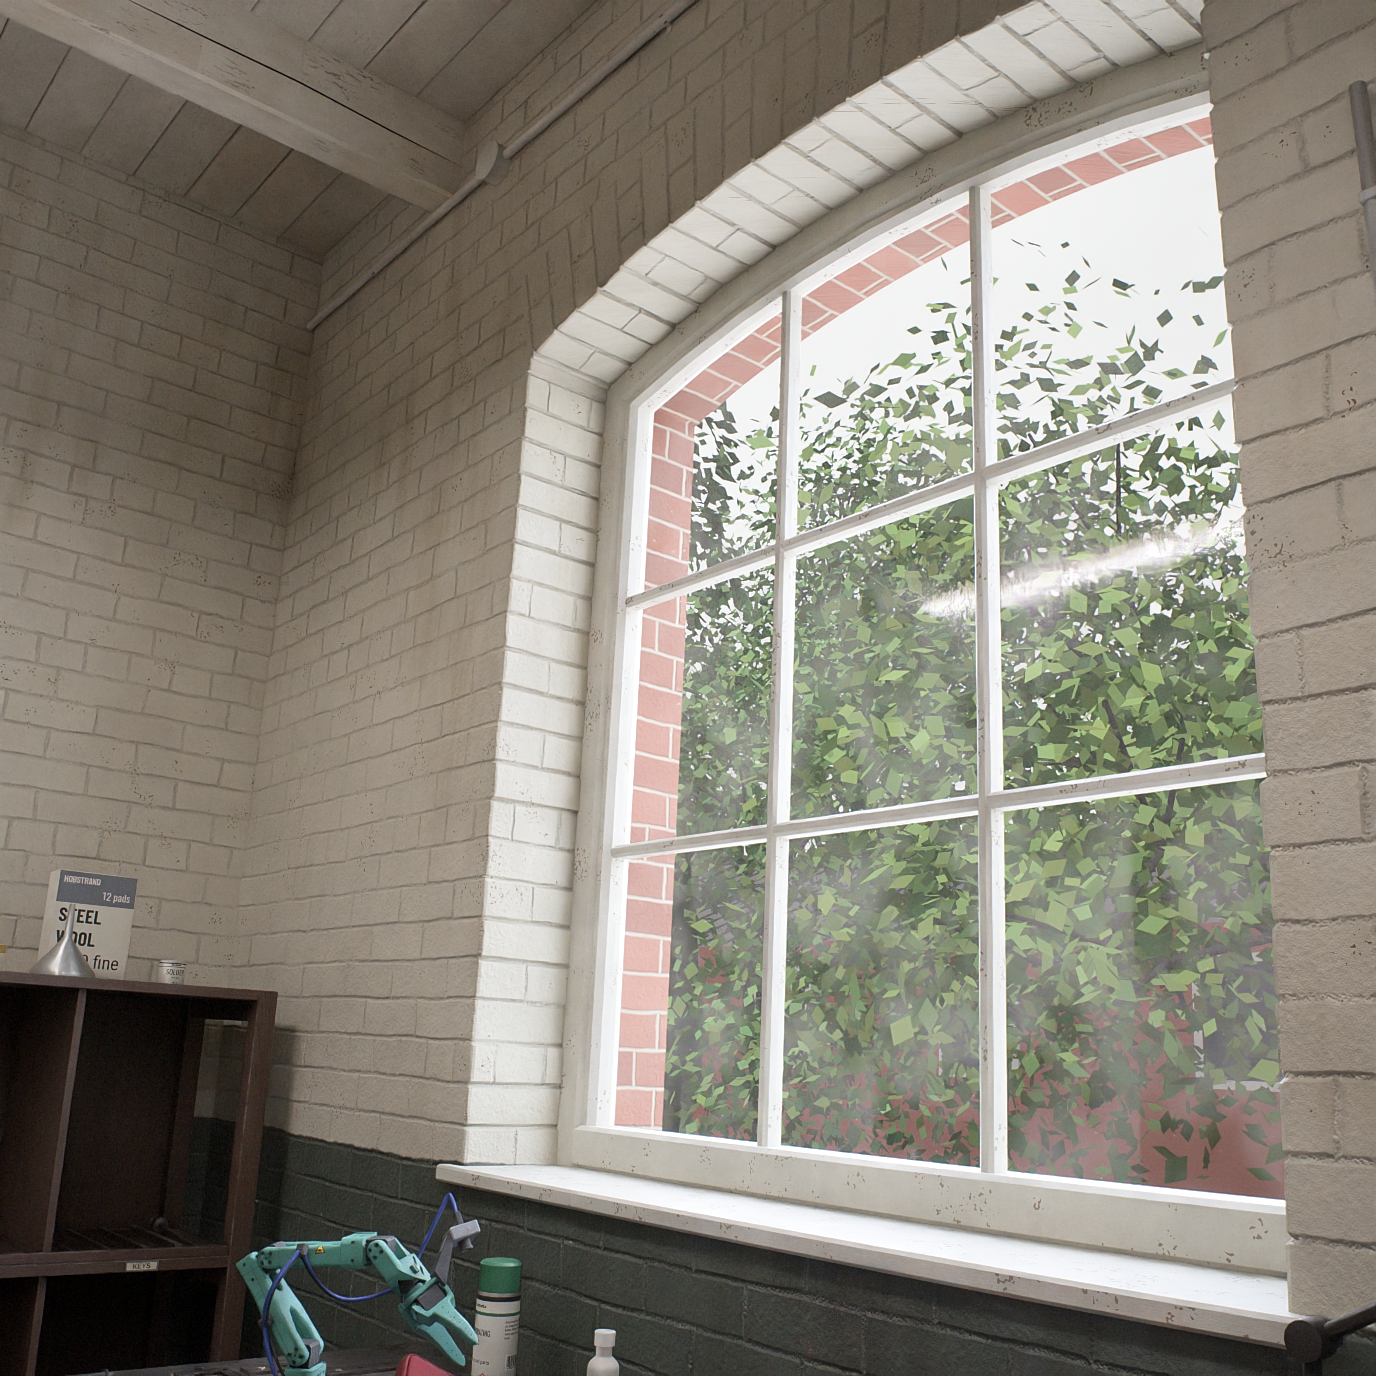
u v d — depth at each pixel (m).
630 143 2.616
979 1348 1.474
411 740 2.818
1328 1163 1.228
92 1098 3.041
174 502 3.446
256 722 3.491
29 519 3.201
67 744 3.171
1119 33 1.865
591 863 2.576
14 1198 2.748
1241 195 1.512
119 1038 3.103
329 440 3.527
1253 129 1.516
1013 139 2.090
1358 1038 1.231
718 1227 1.787
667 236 2.474
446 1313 1.525
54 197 3.369
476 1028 2.415
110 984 2.691
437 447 3.008
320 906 2.999
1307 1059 1.264
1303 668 1.346
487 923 2.464
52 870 3.101
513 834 2.538
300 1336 1.586
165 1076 3.155
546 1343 2.066
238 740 3.451
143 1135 3.099
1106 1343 1.360
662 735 2.814
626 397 2.824
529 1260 2.143
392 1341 2.411
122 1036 3.108
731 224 2.447
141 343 3.458
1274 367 1.438
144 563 3.368
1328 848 1.290
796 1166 2.010
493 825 2.513
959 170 2.178
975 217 2.152
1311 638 1.346
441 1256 1.572
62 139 3.369
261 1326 1.540
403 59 3.052
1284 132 1.484
